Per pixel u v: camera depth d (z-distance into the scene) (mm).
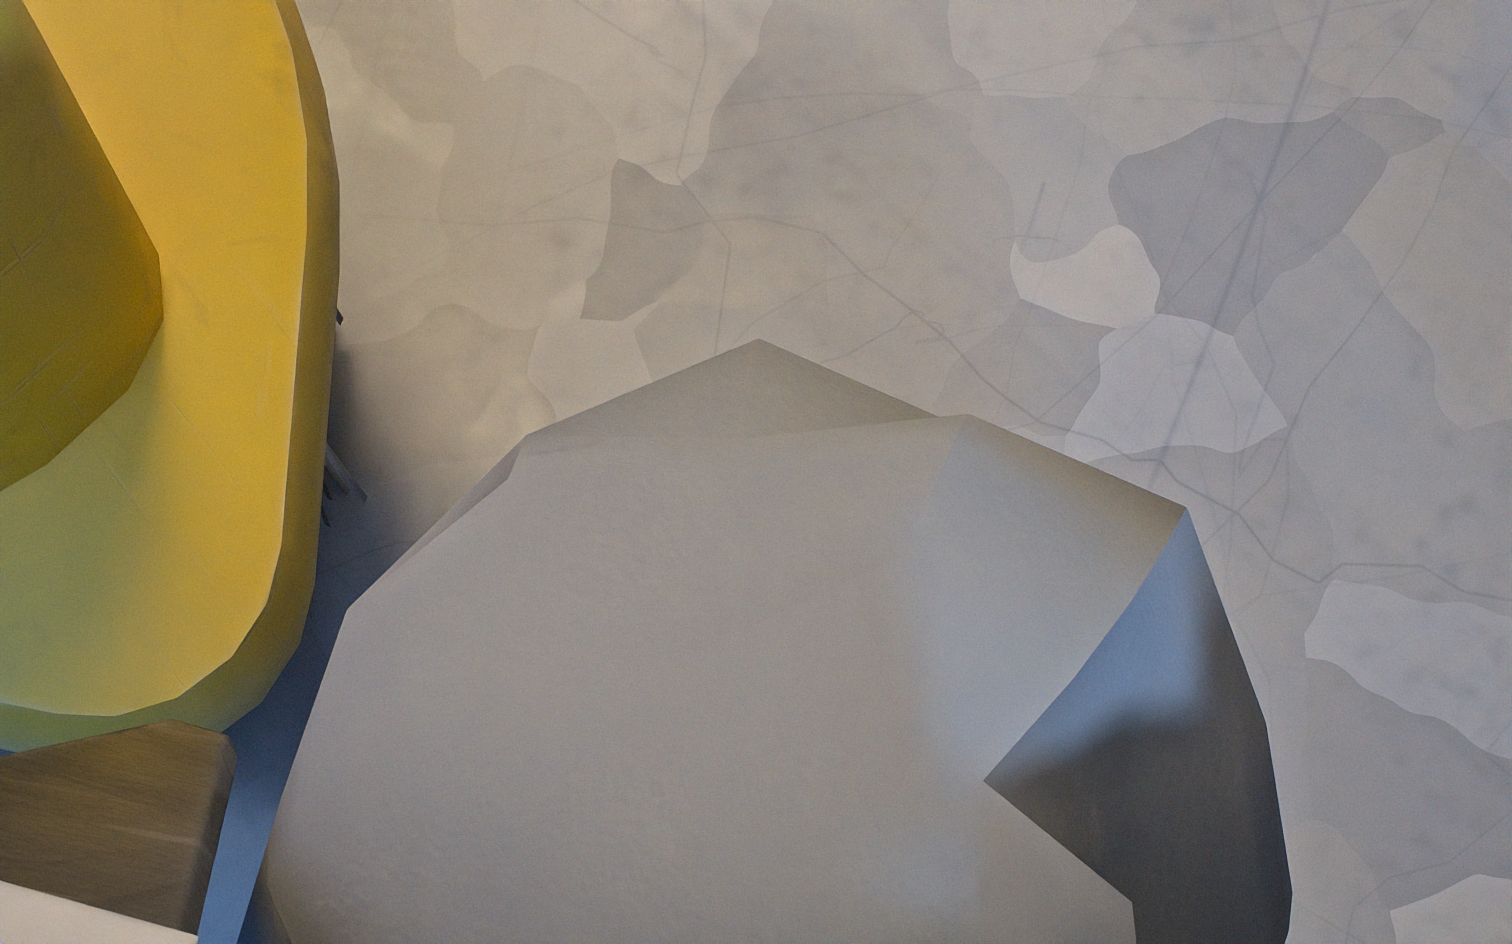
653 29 311
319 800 225
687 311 305
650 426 237
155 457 266
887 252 305
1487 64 305
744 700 219
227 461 266
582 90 310
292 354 269
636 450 234
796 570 224
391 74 311
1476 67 305
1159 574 231
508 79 310
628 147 308
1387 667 295
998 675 221
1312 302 302
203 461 266
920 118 307
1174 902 233
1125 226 304
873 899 216
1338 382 300
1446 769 292
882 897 216
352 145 310
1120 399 301
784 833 216
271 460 267
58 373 262
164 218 271
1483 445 298
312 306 271
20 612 264
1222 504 298
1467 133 304
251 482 266
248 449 266
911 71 308
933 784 218
